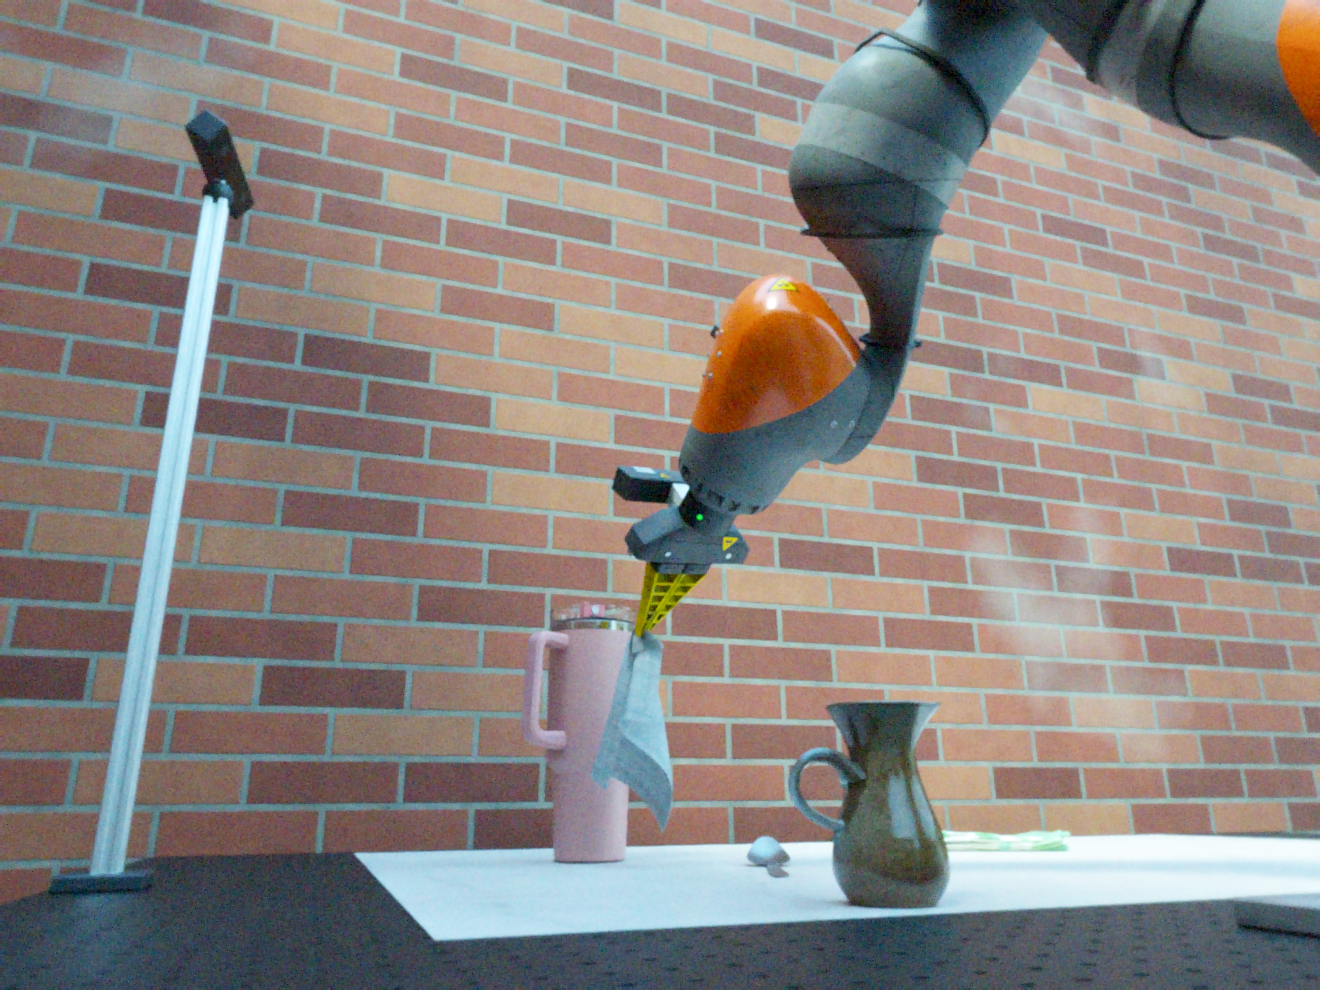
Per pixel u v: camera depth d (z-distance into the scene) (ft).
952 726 5.722
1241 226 8.246
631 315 5.787
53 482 4.407
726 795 5.098
